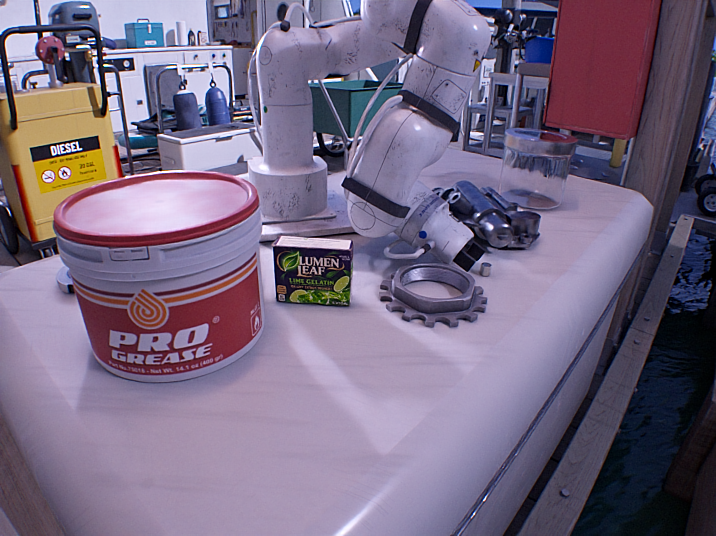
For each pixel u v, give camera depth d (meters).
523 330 0.496
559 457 1.079
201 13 5.214
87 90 1.833
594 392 1.295
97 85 1.880
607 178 1.584
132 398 0.376
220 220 0.363
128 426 0.348
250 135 2.862
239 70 7.626
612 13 0.983
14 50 3.862
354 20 0.621
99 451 0.323
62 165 1.850
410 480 0.327
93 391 0.380
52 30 1.584
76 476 0.310
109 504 0.287
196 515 0.283
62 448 0.329
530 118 3.736
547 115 1.171
